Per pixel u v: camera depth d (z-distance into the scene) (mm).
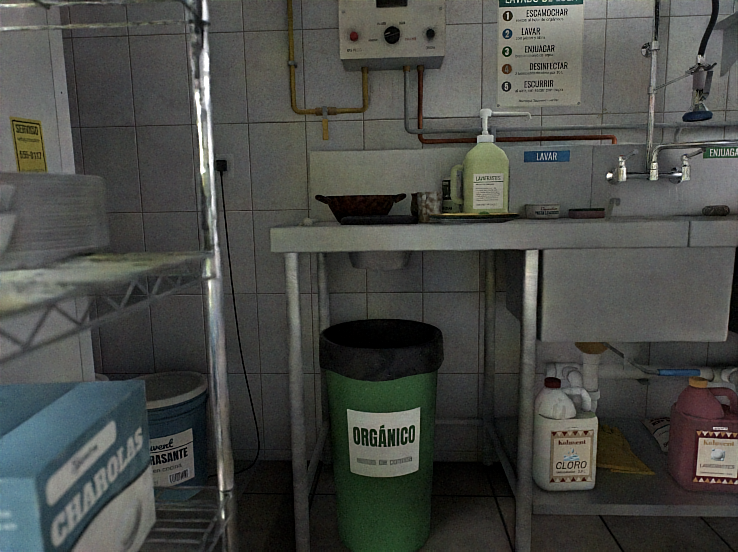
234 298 1822
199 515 1596
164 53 1739
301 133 1754
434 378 1372
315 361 1865
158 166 1794
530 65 1682
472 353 1832
